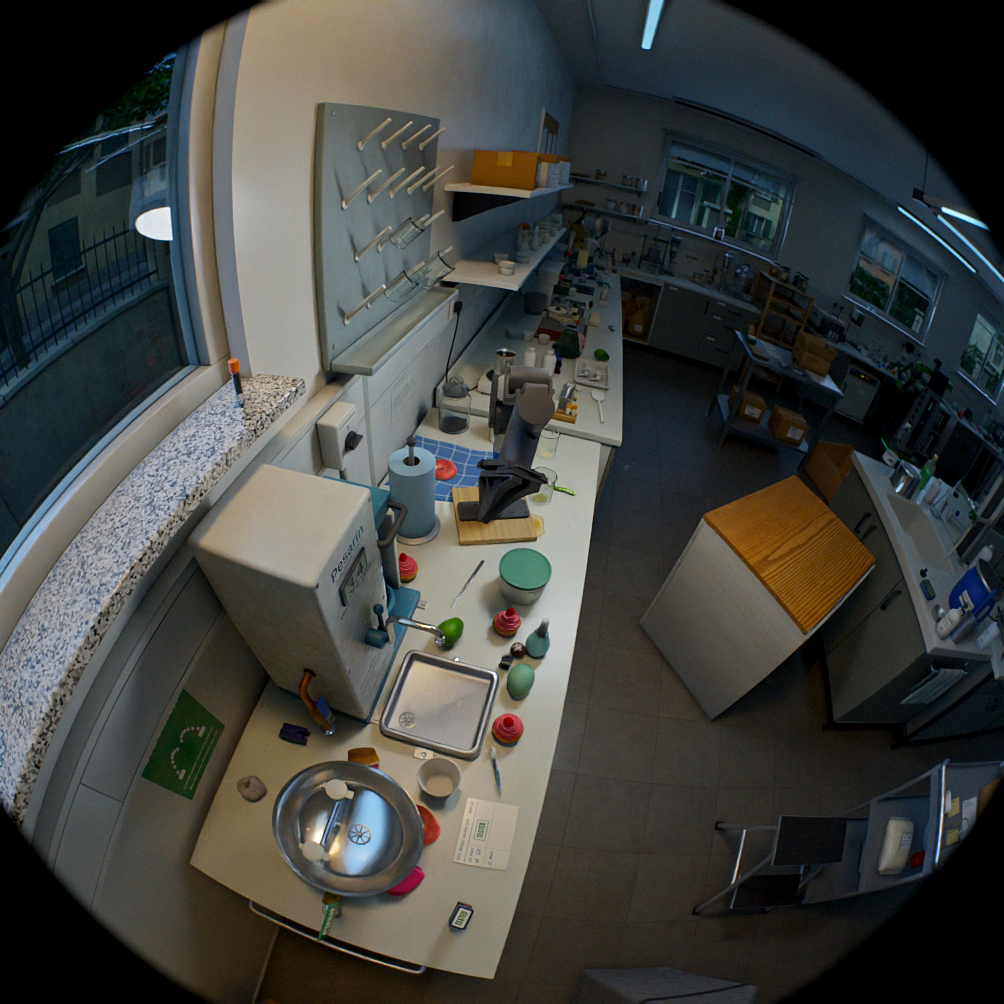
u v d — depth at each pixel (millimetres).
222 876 558
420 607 1105
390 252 986
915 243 2814
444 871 670
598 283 3306
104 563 390
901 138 900
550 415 684
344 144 605
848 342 3984
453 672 991
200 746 674
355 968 918
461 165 1245
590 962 1009
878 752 1586
